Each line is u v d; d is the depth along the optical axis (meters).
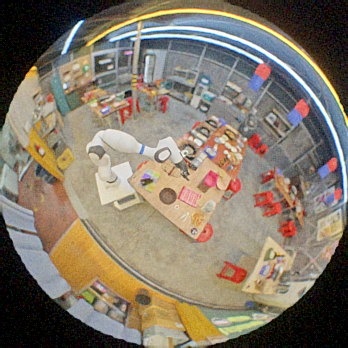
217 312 0.522
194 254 1.410
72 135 1.926
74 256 0.721
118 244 1.247
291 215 1.775
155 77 3.404
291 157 3.239
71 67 1.106
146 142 2.287
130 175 1.150
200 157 1.273
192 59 2.422
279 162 2.921
